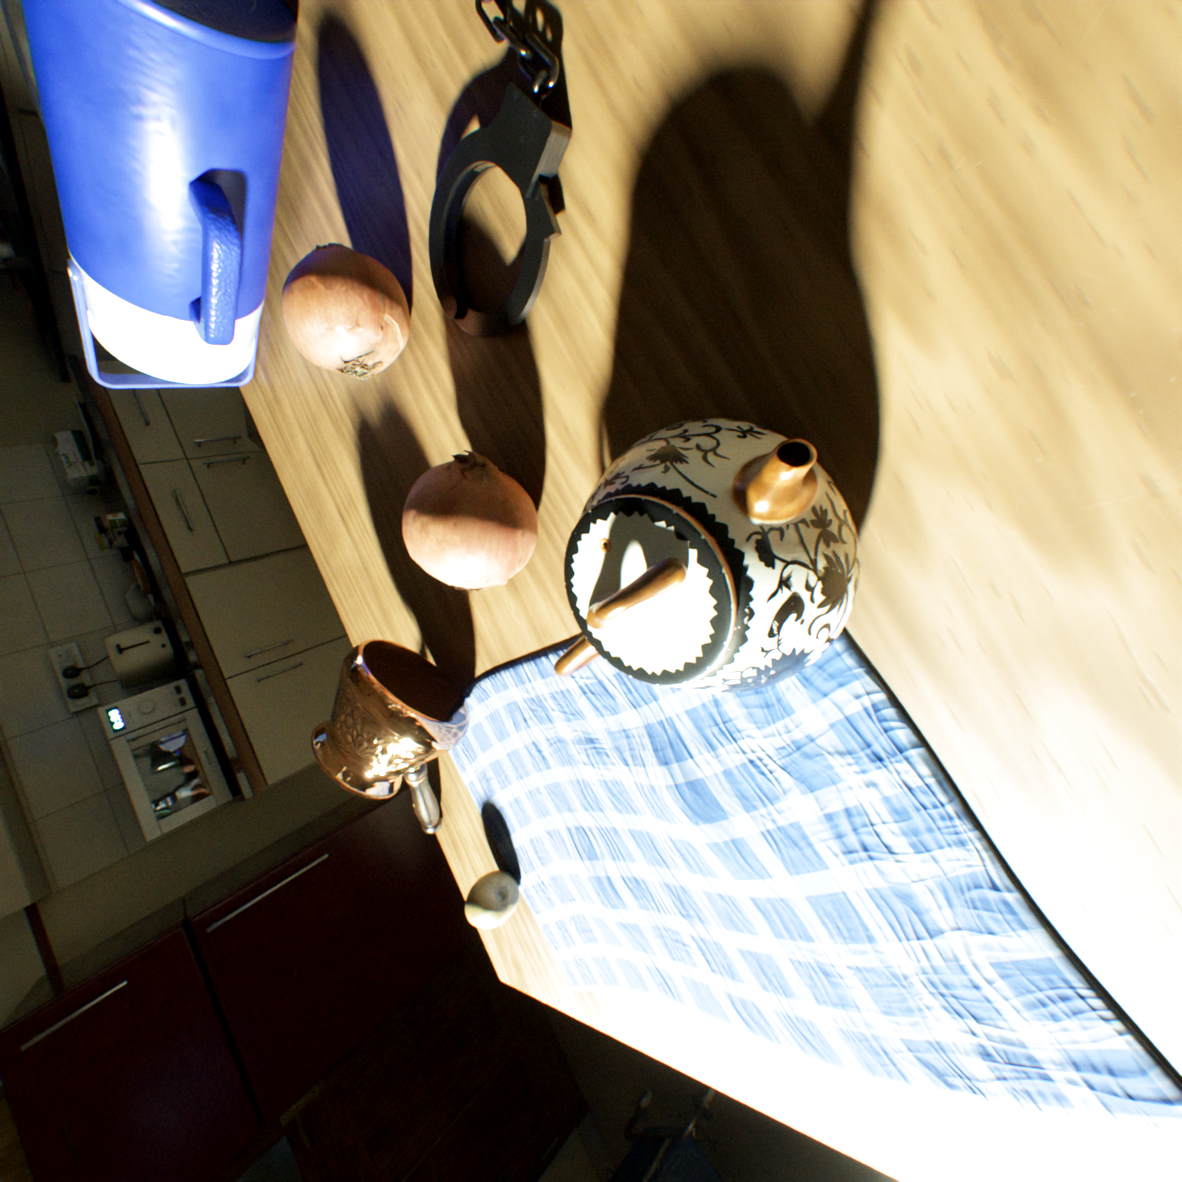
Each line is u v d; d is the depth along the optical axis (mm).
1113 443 134
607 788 323
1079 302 131
